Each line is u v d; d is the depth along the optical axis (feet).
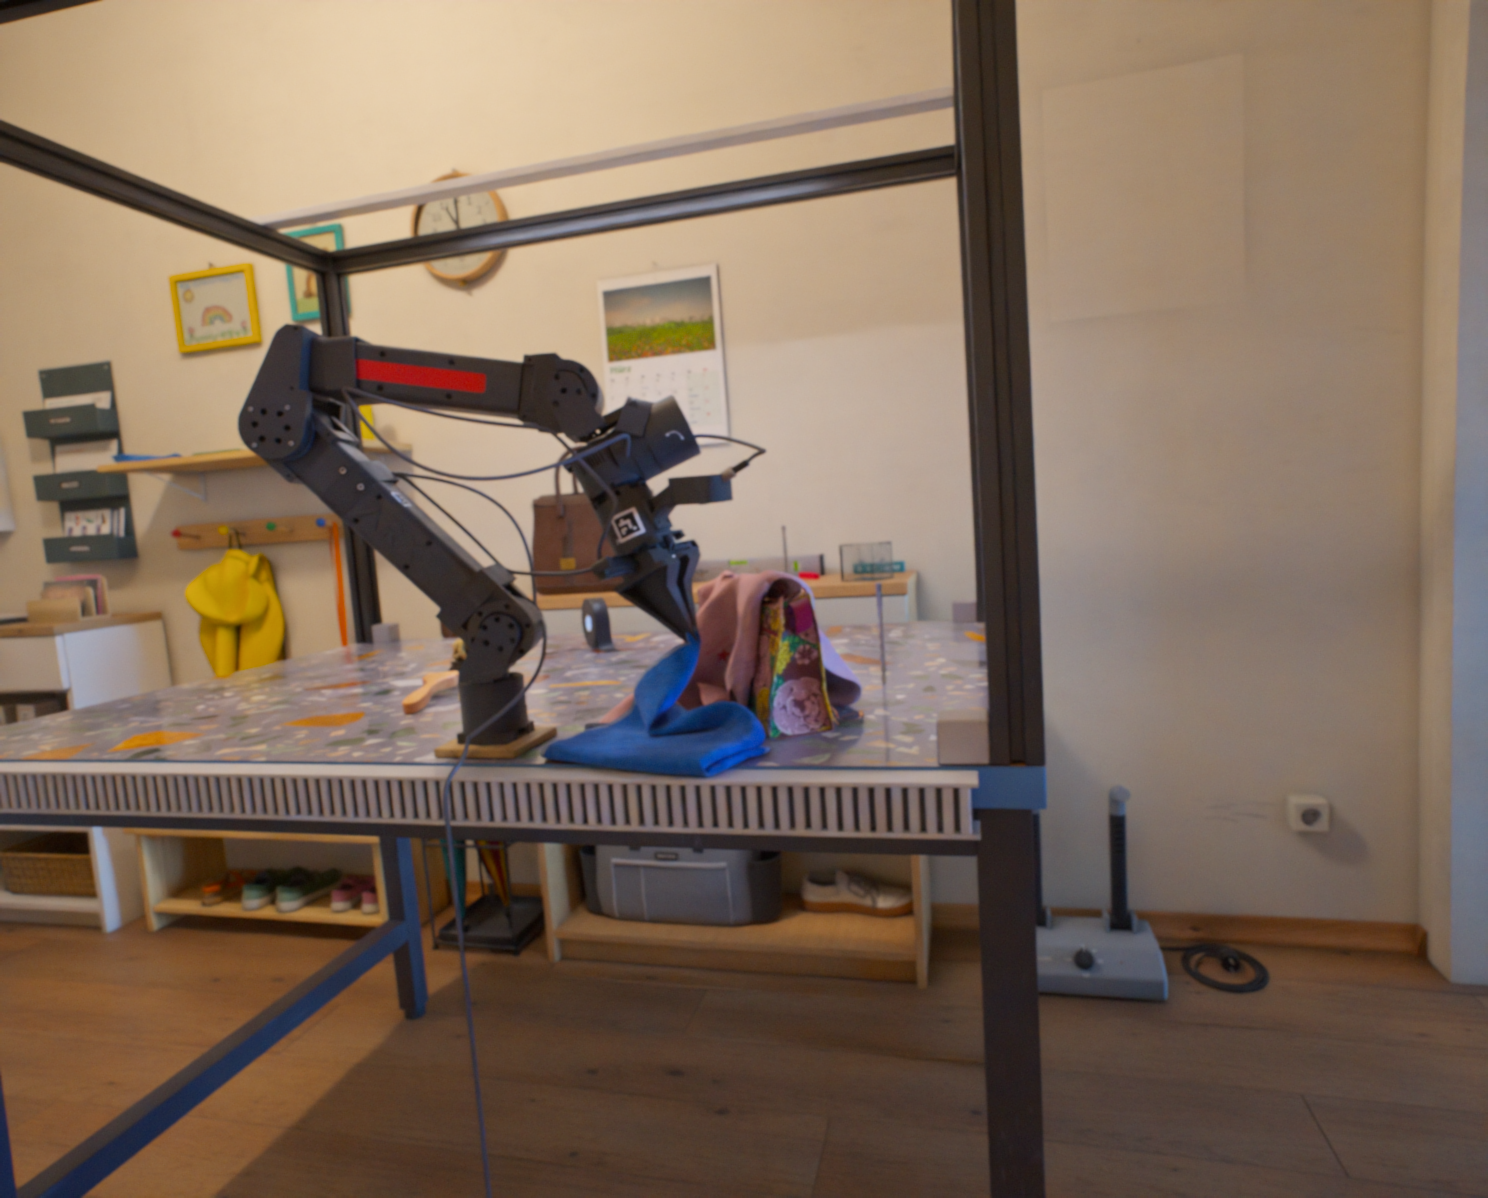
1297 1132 4.269
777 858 6.307
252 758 2.708
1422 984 5.427
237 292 7.521
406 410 7.276
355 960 5.241
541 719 3.000
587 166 4.374
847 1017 5.499
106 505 8.178
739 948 6.070
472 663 2.507
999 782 2.121
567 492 6.992
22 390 8.286
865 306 6.249
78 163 3.873
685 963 6.274
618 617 5.944
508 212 6.850
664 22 6.377
